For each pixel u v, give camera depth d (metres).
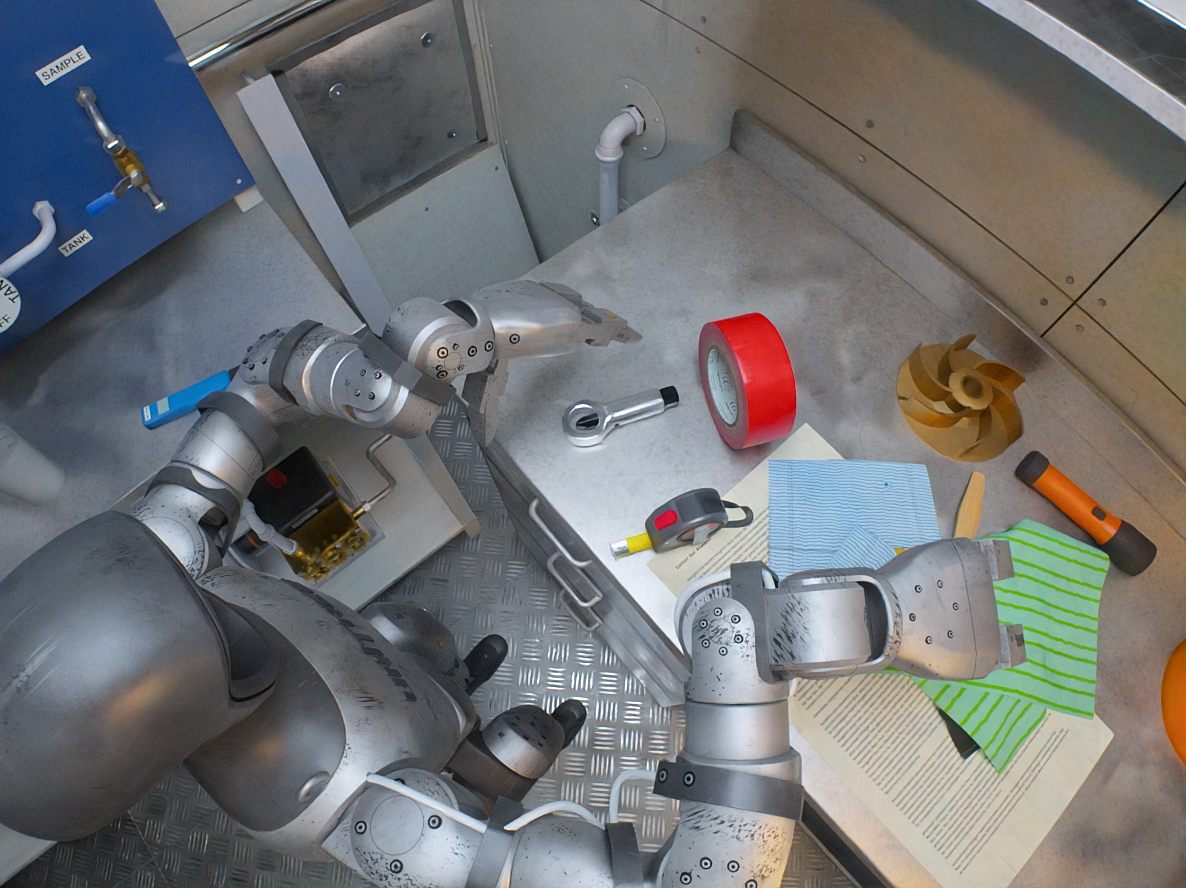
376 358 0.432
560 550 0.708
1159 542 0.606
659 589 0.600
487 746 0.736
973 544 0.361
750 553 0.613
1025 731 0.528
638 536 0.615
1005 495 0.634
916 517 0.623
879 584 0.327
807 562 0.605
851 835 0.502
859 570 0.339
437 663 0.976
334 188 1.225
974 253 0.665
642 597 0.597
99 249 0.737
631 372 0.701
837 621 0.309
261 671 0.296
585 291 0.749
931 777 0.519
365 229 1.361
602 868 0.316
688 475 0.649
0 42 0.500
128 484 0.692
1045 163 0.532
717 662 0.326
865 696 0.553
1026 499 0.632
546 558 1.265
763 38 0.707
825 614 0.310
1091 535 0.600
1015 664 0.360
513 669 1.437
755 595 0.332
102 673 0.202
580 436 0.646
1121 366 0.585
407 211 1.400
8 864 1.113
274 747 0.342
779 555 0.607
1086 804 0.498
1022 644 0.373
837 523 0.621
